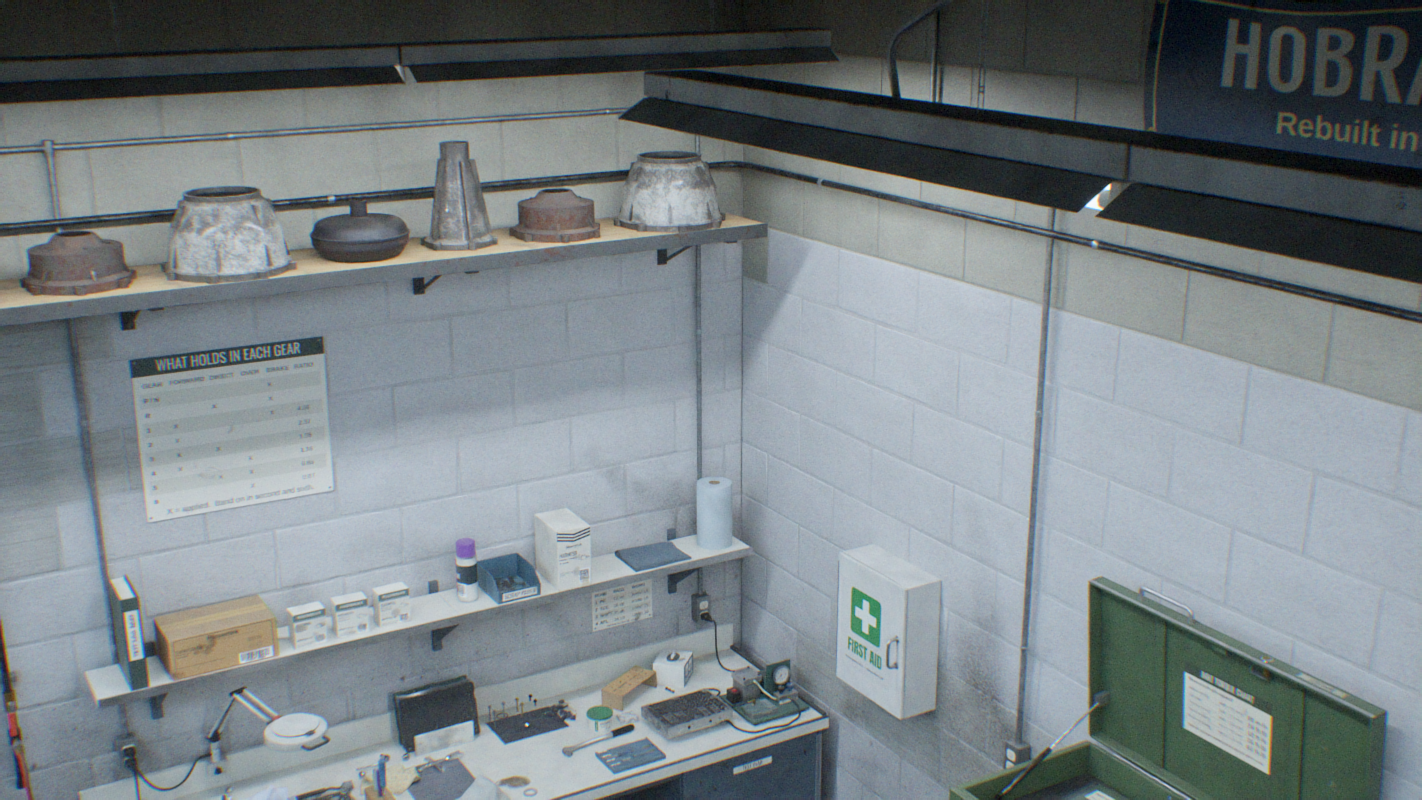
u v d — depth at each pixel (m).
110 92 3.218
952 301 4.379
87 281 3.863
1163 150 1.785
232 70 3.376
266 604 4.754
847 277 4.808
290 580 4.775
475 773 4.872
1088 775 4.032
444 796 4.735
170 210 4.255
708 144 5.153
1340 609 3.381
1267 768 3.562
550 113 4.795
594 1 4.808
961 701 4.638
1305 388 3.369
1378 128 3.030
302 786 4.799
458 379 4.897
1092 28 3.749
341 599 4.681
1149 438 3.798
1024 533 4.264
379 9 4.466
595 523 5.308
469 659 5.182
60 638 4.454
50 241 3.897
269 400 4.589
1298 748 3.451
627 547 5.399
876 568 4.712
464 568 4.899
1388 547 3.249
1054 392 4.068
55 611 4.424
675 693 5.385
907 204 4.401
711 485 5.316
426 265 4.237
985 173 2.014
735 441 5.528
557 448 5.149
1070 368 4.002
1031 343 4.118
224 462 4.566
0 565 4.312
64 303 3.774
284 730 4.336
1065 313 3.991
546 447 5.126
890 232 4.581
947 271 4.377
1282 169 1.644
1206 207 1.718
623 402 5.242
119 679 4.425
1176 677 3.754
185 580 4.600
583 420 5.174
